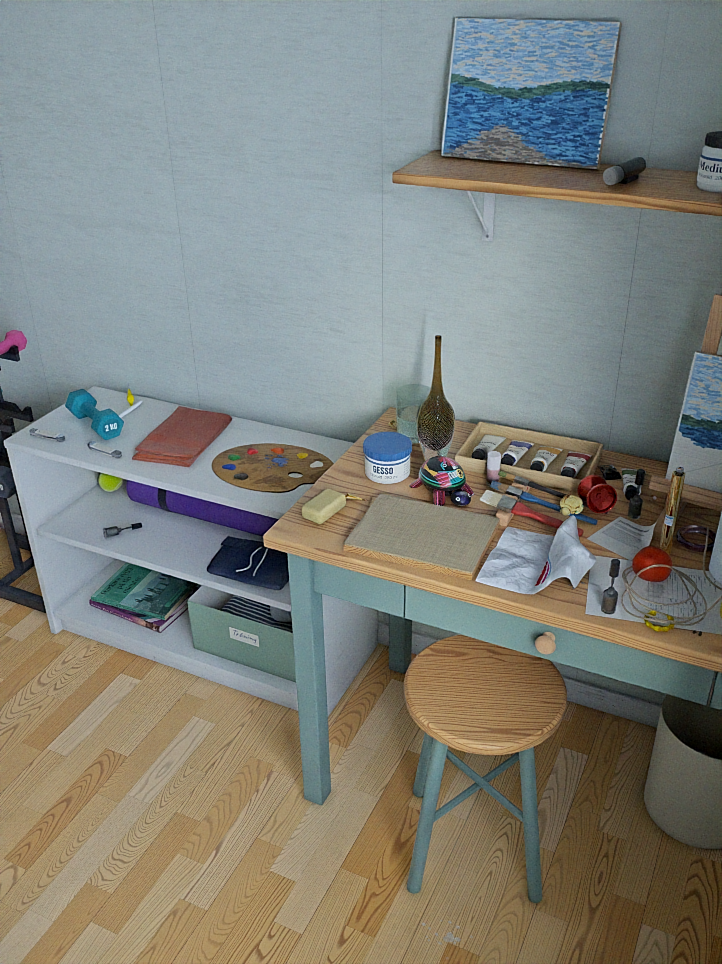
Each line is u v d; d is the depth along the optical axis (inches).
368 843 79.72
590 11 63.86
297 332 87.20
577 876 76.68
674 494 62.54
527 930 72.69
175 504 96.51
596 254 71.59
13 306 102.00
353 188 77.78
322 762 80.75
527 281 75.03
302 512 69.62
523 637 64.14
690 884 75.89
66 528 96.94
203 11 76.11
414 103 72.16
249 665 93.92
